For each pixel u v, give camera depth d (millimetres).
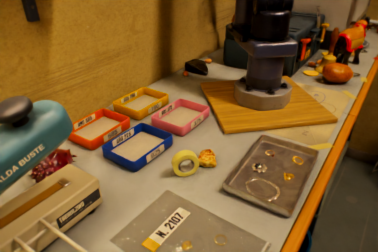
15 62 679
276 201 575
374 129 1995
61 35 752
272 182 620
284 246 496
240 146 737
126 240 509
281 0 756
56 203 491
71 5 752
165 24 1066
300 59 1076
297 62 1082
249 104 867
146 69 1050
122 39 921
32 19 663
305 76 1107
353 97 954
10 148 403
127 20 916
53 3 713
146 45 1016
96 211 566
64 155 633
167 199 589
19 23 663
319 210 1505
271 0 757
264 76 840
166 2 1038
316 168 662
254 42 793
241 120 815
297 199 553
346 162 2115
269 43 784
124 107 860
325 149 721
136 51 985
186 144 748
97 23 830
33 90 733
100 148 740
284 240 505
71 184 530
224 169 664
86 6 787
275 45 785
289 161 678
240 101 883
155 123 809
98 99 910
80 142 741
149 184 627
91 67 855
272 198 576
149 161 685
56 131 447
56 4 719
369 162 2096
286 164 669
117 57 925
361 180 1955
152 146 733
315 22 1166
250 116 833
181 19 1133
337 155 702
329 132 784
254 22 796
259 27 786
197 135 782
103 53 876
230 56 1182
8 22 644
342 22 1278
